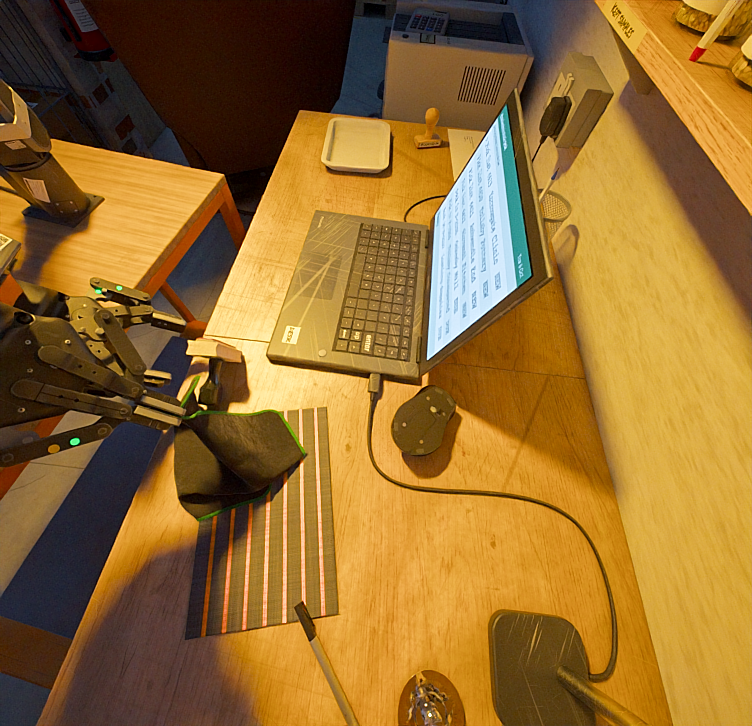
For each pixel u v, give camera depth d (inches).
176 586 12.81
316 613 12.57
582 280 20.12
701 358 12.29
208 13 34.98
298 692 11.52
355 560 13.56
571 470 15.87
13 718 30.33
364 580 13.24
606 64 20.17
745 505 10.37
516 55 28.18
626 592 13.52
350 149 28.26
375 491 14.92
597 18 21.71
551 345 19.44
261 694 11.45
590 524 14.72
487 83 30.10
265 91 44.65
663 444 13.44
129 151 67.64
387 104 32.47
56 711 10.98
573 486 15.50
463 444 16.21
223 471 14.50
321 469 15.18
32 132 16.73
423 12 32.85
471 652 12.31
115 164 23.46
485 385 17.89
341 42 43.01
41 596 27.22
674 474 12.83
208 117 44.70
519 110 14.48
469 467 15.67
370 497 14.78
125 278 18.42
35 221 20.23
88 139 60.94
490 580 13.47
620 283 16.89
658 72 10.23
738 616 10.22
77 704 11.08
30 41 49.72
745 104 8.35
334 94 49.18
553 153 25.67
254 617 12.41
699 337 12.45
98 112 59.69
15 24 49.35
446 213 19.85
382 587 13.15
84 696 11.19
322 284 19.95
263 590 12.83
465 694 11.73
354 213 24.37
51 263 18.66
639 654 12.55
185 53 37.29
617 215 17.68
